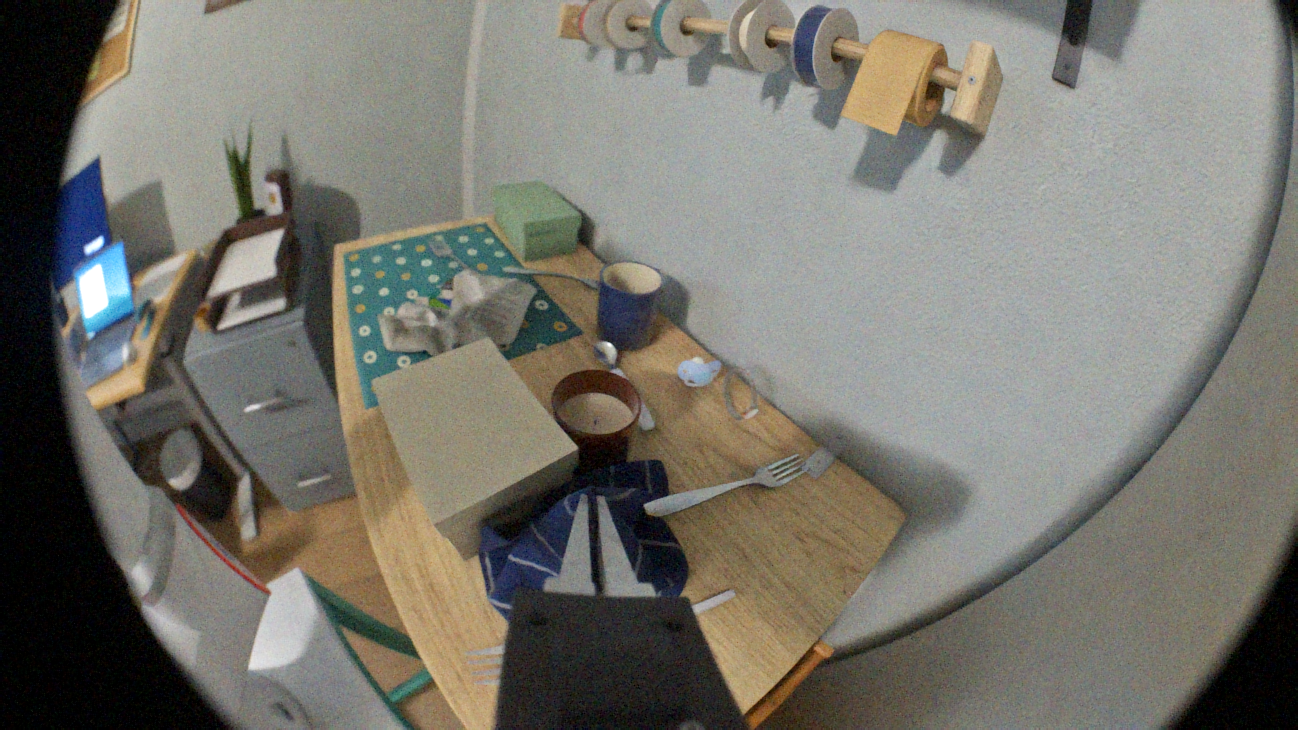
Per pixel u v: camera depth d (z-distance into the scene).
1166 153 0.146
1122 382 0.205
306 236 0.850
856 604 0.466
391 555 0.215
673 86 0.509
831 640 0.520
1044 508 0.264
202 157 0.491
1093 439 0.227
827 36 0.266
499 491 0.233
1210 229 0.124
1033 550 0.270
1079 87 0.192
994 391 0.302
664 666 0.068
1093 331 0.226
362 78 0.853
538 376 0.443
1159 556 0.089
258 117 0.623
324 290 0.914
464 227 0.703
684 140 0.518
